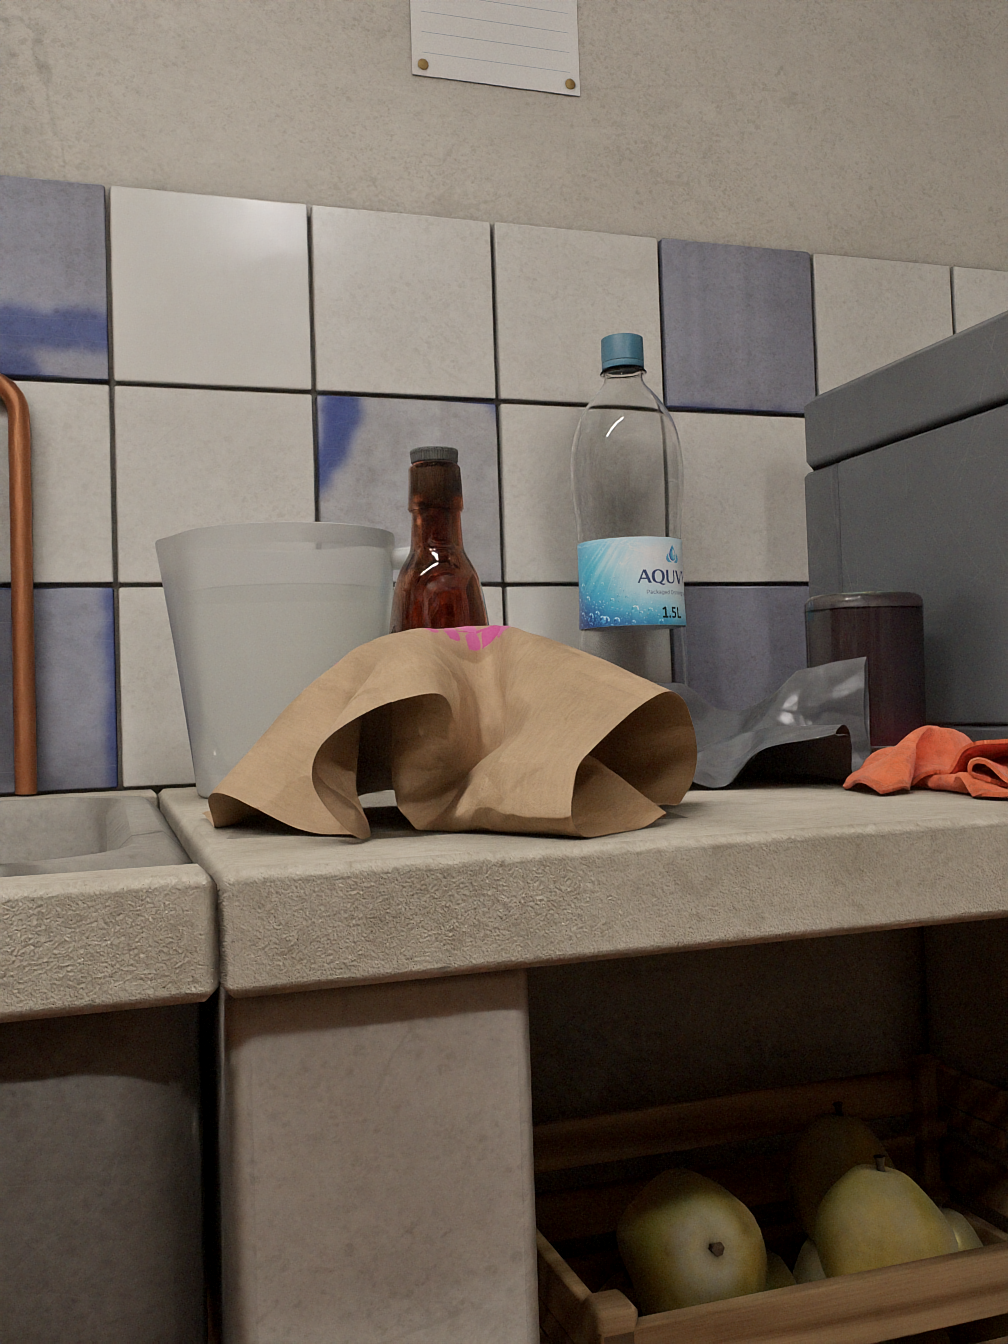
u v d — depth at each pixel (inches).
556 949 18.25
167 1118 18.45
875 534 36.49
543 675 21.72
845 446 37.86
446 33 40.17
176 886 16.64
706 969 41.69
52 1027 17.50
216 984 16.85
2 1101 17.25
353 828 19.63
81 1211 17.52
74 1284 17.44
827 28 44.85
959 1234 34.42
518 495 39.91
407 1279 18.53
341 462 38.15
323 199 38.71
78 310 35.90
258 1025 18.01
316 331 38.11
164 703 36.15
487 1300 18.90
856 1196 29.43
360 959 17.33
